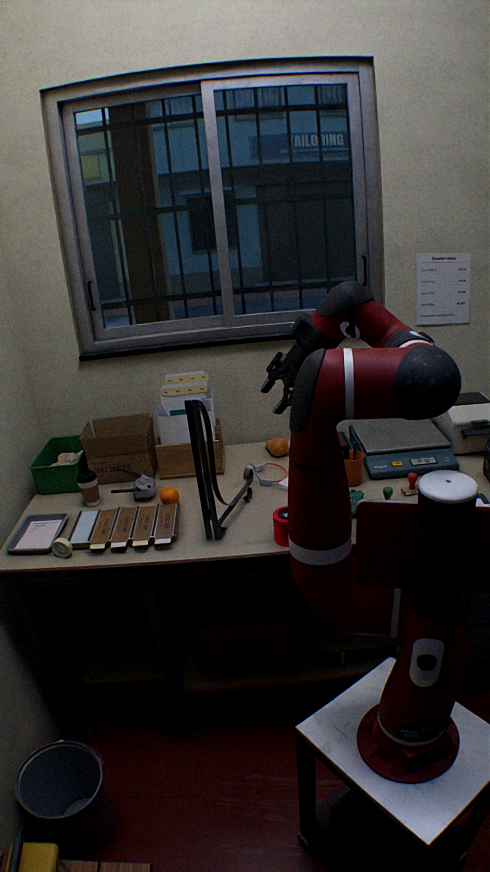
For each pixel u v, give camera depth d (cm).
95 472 171.4
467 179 157.0
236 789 148.0
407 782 84.0
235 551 133.9
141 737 168.6
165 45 135.8
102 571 131.9
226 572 137.3
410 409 68.9
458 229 164.6
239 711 177.4
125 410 189.1
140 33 133.5
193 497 161.2
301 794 111.4
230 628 152.6
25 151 147.8
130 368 182.4
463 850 107.6
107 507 159.6
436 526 66.6
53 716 166.0
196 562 131.4
